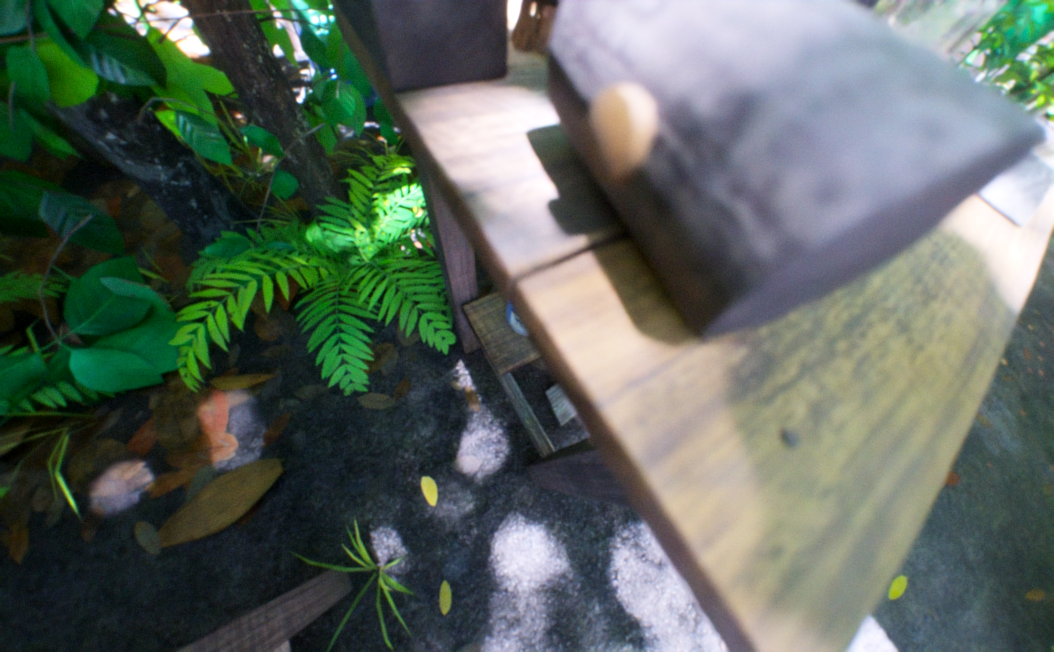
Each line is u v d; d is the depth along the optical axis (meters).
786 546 0.079
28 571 0.429
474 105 0.160
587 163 0.094
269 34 0.636
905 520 0.087
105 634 0.415
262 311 0.627
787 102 0.056
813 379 0.107
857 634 0.071
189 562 0.479
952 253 0.166
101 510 0.486
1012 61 0.503
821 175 0.052
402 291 0.545
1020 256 0.180
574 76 0.100
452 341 0.579
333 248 0.730
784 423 0.097
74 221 0.548
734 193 0.063
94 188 0.793
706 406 0.096
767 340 0.113
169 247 0.750
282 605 0.349
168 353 0.569
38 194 0.517
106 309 0.501
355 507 0.558
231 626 0.277
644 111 0.076
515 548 0.565
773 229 0.058
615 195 0.104
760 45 0.060
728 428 0.093
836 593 0.075
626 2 0.082
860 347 0.118
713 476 0.086
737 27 0.064
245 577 0.483
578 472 0.264
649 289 0.116
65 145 0.391
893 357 0.118
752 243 0.061
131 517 0.492
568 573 0.557
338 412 0.632
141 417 0.567
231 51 0.447
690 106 0.069
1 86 0.443
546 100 0.174
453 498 0.590
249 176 0.905
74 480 0.498
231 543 0.501
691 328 0.110
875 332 0.124
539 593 0.536
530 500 0.608
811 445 0.095
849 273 0.072
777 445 0.093
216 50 0.444
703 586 0.078
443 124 0.148
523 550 0.565
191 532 0.474
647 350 0.103
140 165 0.561
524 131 0.155
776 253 0.058
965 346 0.129
